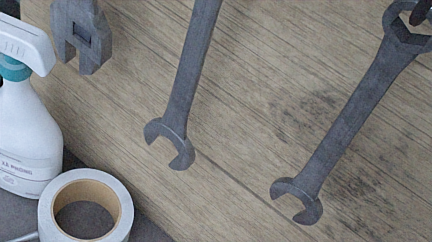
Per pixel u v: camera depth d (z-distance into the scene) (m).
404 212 0.448
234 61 0.484
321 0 0.396
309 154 0.484
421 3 0.273
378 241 0.484
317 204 0.444
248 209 0.585
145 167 0.680
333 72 0.422
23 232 0.720
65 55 0.561
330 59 0.417
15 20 0.566
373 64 0.334
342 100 0.430
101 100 0.665
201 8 0.402
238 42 0.469
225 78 0.503
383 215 0.465
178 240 0.722
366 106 0.354
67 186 0.712
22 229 0.722
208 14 0.401
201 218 0.657
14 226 0.723
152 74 0.572
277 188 0.462
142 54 0.565
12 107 0.627
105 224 0.737
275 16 0.430
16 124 0.644
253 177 0.552
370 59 0.395
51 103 0.755
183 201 0.663
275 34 0.439
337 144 0.390
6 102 0.627
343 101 0.430
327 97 0.438
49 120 0.661
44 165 0.682
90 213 0.744
